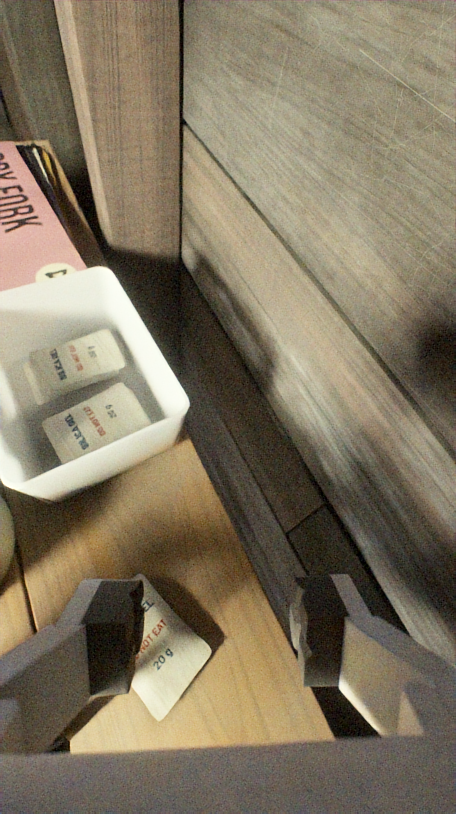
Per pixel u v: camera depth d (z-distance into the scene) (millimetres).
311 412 342
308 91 215
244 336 418
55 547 265
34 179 458
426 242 182
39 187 456
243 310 397
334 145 212
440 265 180
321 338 289
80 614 76
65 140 835
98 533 275
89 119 330
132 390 331
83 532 273
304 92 218
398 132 175
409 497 259
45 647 67
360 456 296
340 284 249
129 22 289
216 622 257
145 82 327
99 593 83
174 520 288
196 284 510
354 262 230
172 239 479
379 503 294
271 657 252
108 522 280
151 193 414
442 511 235
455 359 191
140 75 321
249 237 334
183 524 288
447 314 186
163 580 266
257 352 402
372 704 72
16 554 260
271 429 436
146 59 314
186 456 317
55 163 508
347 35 181
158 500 294
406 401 234
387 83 172
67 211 459
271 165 269
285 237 285
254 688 241
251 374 446
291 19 208
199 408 722
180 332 651
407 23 155
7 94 1585
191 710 230
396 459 258
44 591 250
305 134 229
